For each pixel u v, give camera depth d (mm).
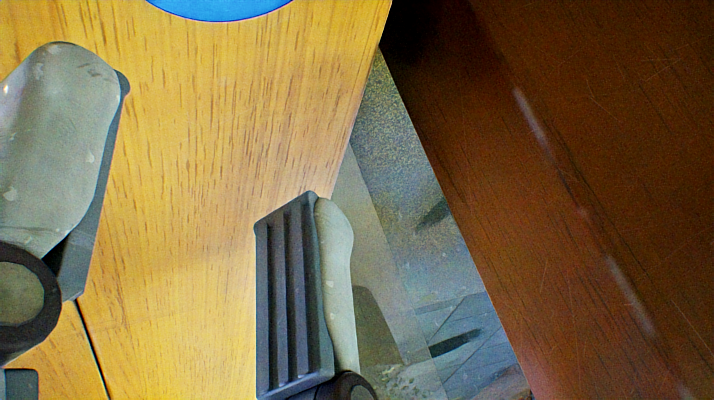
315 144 278
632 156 225
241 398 577
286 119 257
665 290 199
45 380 401
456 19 259
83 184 83
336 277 117
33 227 76
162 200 278
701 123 240
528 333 249
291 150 277
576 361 225
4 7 179
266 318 117
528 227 237
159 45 205
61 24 188
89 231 82
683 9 272
